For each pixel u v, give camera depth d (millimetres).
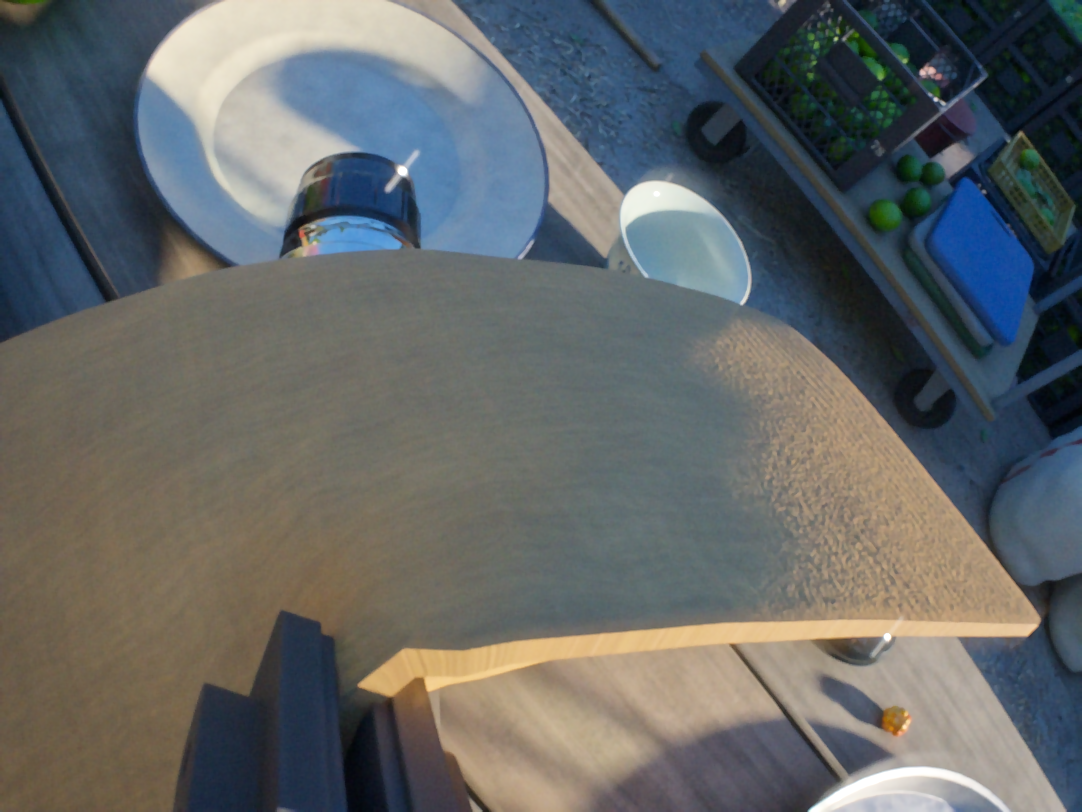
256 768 76
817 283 1845
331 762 73
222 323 180
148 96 335
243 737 80
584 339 183
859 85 1472
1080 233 2234
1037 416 2170
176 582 127
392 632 91
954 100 1581
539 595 99
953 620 145
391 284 195
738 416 176
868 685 421
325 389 157
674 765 347
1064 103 2937
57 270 304
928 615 140
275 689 82
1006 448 1995
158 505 137
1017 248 1805
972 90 3191
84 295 307
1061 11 2753
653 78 1891
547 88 1680
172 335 178
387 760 78
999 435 2001
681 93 1919
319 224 289
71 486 145
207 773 71
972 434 1929
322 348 170
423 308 184
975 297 1561
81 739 115
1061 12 2753
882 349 1870
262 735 80
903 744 416
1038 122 3069
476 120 438
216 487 137
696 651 379
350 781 84
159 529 134
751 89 1628
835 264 1921
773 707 386
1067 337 2009
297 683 82
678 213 434
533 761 319
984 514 1818
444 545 110
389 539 115
